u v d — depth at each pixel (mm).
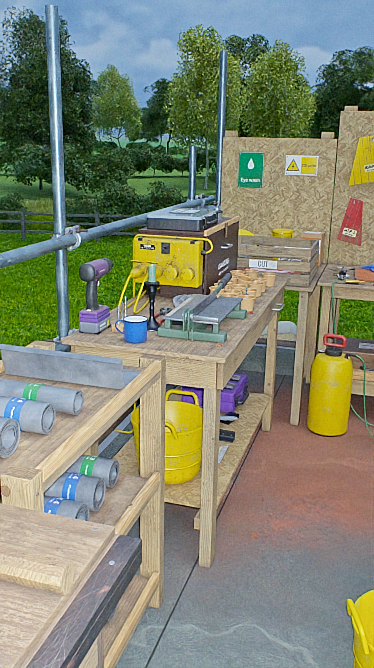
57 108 2451
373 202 3922
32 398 1605
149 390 1970
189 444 2509
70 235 2556
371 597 1938
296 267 3396
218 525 2675
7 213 28326
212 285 2961
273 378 3478
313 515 2762
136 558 1128
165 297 2913
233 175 4131
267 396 3462
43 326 14239
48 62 2408
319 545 2557
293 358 4428
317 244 3633
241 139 4054
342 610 2204
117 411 1638
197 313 2352
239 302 2550
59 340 2704
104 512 1863
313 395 3492
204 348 2207
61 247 2471
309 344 4196
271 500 2871
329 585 2327
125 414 3356
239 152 4076
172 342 2266
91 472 1968
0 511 1190
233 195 4166
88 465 1977
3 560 990
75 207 27797
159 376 1936
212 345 2241
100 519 1828
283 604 2226
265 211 4132
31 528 1140
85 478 1859
